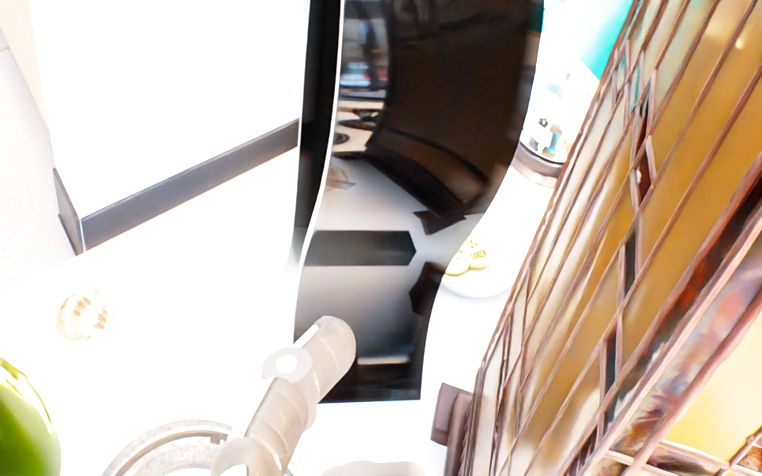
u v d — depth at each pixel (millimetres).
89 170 1268
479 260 564
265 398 237
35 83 1482
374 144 343
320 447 484
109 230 1371
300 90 1468
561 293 308
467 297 557
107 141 1254
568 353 278
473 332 543
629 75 280
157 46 1200
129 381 485
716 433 206
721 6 208
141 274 523
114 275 519
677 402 202
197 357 500
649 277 215
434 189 371
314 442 485
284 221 563
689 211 198
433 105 336
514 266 560
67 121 1182
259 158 1504
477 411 431
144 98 1247
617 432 214
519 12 327
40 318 496
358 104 330
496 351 421
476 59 330
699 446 211
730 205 173
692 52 222
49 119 1284
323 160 455
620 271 239
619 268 240
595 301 260
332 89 436
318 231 398
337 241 411
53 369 481
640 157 248
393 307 478
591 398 242
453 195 377
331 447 485
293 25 1352
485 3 323
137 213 1388
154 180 1375
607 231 266
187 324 511
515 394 350
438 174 363
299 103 1489
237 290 529
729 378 191
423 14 320
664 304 198
